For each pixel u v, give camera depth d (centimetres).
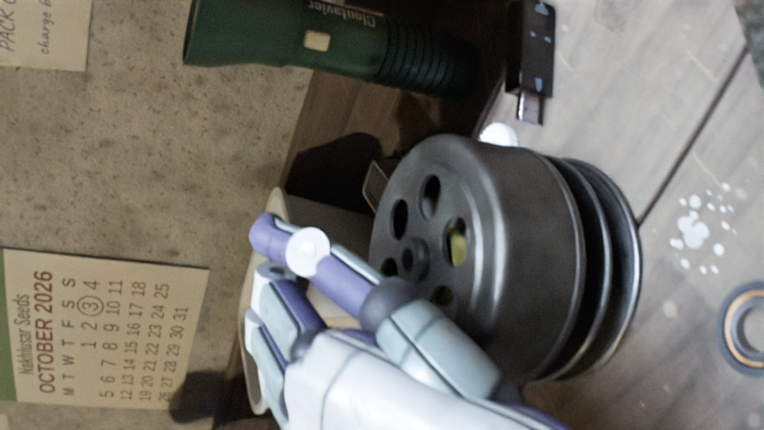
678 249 21.0
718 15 19.7
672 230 21.4
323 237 19.1
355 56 31.7
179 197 47.1
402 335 16.5
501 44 33.2
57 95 37.9
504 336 19.7
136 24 36.9
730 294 17.9
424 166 24.3
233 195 48.7
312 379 16.4
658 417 20.7
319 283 18.8
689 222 20.5
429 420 14.7
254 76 42.5
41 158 40.5
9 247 44.2
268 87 43.5
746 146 18.5
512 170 21.2
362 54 31.8
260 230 20.1
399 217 29.2
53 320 50.2
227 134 44.9
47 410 58.4
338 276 18.4
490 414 14.6
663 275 21.5
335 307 38.0
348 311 18.4
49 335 51.2
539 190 21.1
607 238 21.8
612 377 23.3
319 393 16.2
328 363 16.4
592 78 26.2
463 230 23.5
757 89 18.1
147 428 65.8
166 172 45.2
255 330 21.2
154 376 59.6
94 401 59.2
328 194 49.2
